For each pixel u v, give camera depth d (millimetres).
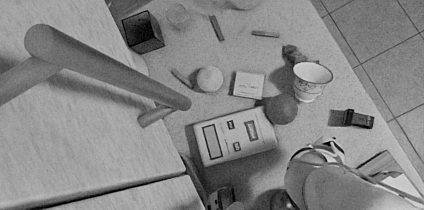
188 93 958
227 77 941
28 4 188
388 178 754
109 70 141
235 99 930
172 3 997
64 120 163
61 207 131
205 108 944
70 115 170
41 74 121
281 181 883
